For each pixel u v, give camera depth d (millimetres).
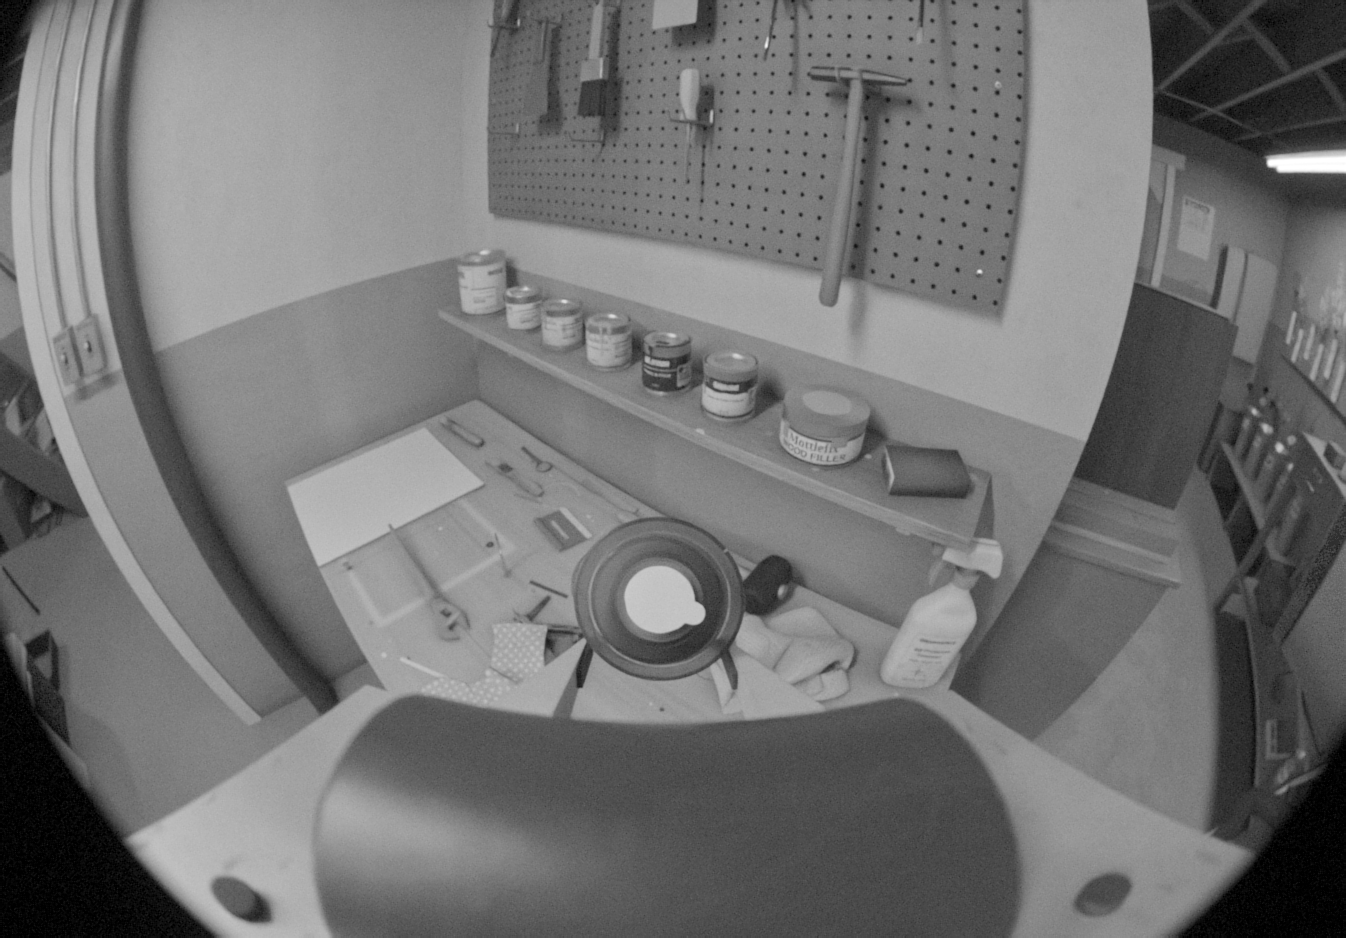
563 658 143
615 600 177
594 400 1010
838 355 655
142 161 428
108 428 447
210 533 635
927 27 429
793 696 114
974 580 477
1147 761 634
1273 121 938
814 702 109
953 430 579
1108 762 715
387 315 1056
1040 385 492
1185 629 1049
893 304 588
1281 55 460
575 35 735
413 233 1057
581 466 1118
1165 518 577
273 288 791
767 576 714
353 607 608
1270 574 765
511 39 837
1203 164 1748
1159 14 1078
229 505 749
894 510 498
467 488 936
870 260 567
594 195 813
